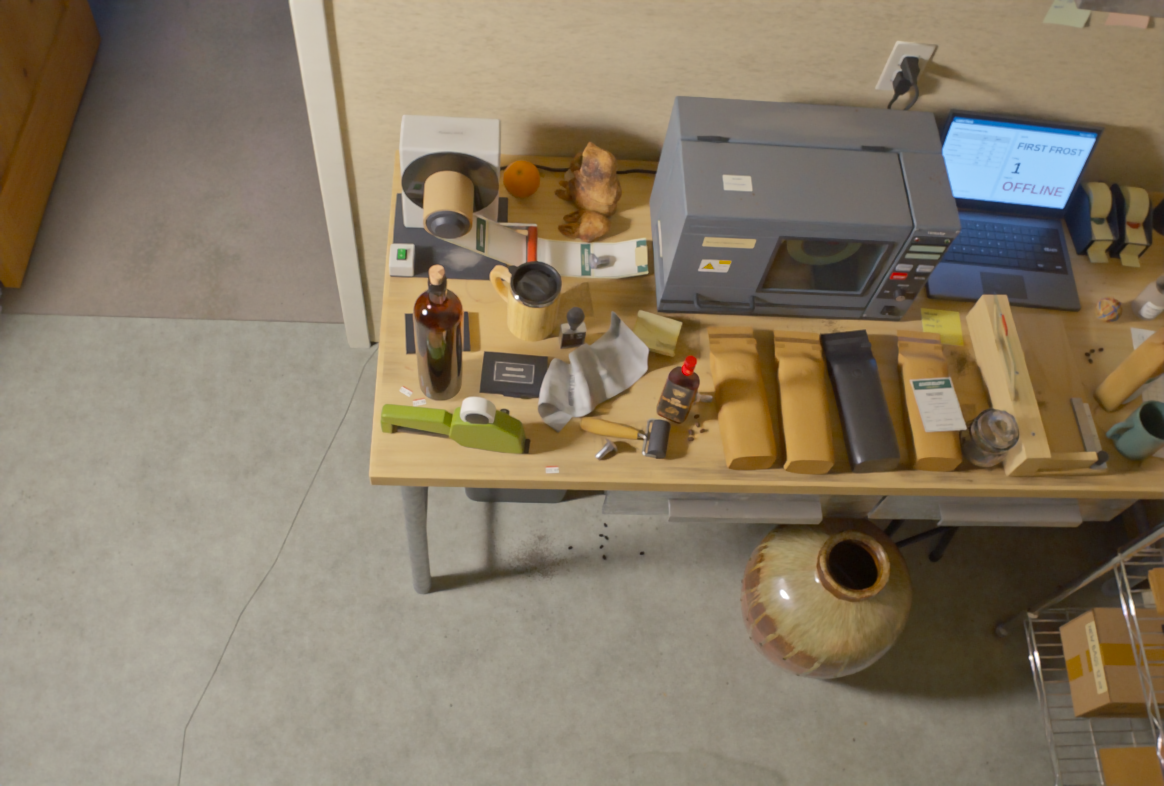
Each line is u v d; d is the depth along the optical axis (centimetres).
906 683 245.7
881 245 187.5
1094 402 196.1
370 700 232.7
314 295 279.5
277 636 237.2
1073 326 203.8
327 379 268.4
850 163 177.9
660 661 242.9
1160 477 189.9
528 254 194.3
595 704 237.0
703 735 235.9
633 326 194.1
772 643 216.8
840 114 182.8
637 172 210.9
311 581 243.9
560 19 180.7
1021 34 184.4
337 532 249.9
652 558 254.4
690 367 171.0
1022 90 196.8
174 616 237.0
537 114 201.3
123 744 223.1
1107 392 192.8
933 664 248.4
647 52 187.8
